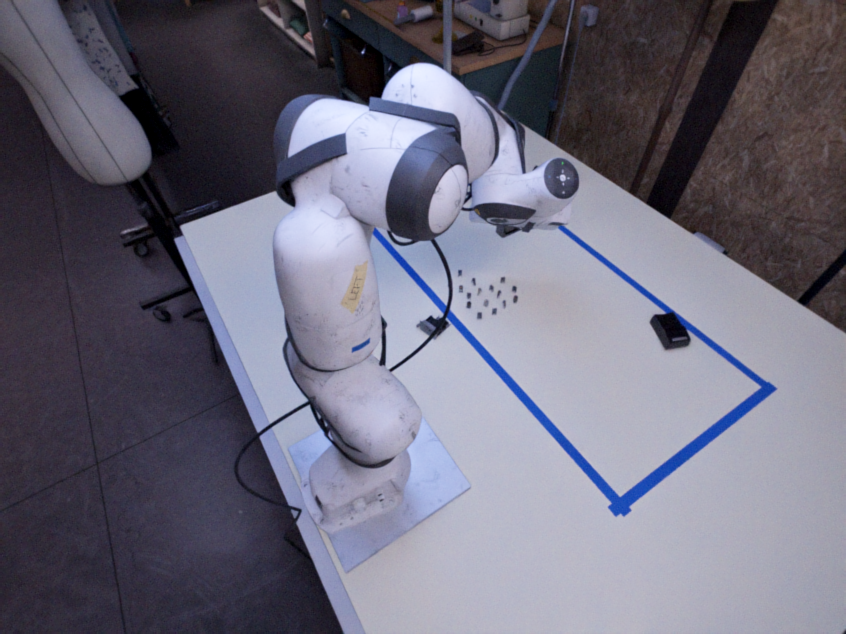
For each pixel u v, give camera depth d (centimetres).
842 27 131.3
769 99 154.6
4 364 207.3
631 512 87.3
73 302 230.2
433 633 76.0
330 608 145.4
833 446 94.6
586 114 223.6
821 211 155.9
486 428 98.7
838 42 133.4
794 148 154.6
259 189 286.9
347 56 303.5
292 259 42.5
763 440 95.7
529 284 124.9
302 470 92.4
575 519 86.7
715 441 95.8
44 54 111.6
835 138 143.9
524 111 227.7
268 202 150.3
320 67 395.5
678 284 123.7
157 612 145.7
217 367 203.8
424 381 106.4
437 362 109.6
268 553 155.8
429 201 40.4
